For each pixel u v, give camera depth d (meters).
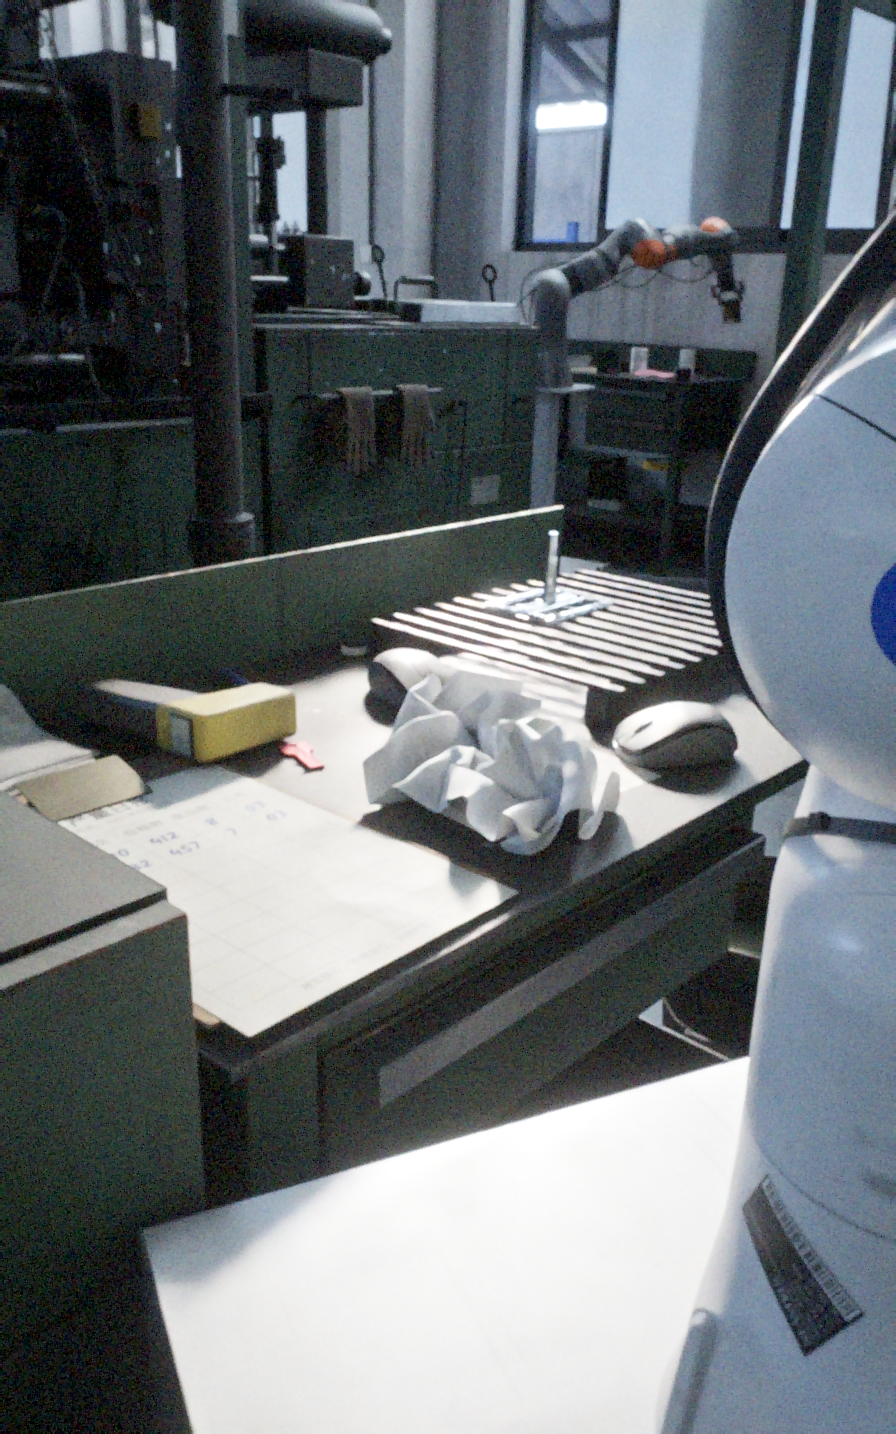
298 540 2.849
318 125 2.870
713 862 0.894
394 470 3.028
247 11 2.633
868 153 5.031
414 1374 0.446
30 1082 0.458
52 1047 0.461
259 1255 0.498
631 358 5.467
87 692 0.952
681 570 5.282
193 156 2.041
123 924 0.485
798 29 5.059
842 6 1.550
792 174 5.270
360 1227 0.515
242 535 2.270
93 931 0.479
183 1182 0.534
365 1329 0.464
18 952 0.462
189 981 0.506
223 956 0.632
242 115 2.336
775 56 5.161
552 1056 0.833
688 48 5.417
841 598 0.213
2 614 0.938
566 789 0.764
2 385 2.899
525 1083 0.815
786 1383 0.349
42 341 2.729
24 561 2.233
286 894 0.702
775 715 0.243
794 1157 0.345
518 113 6.058
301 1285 0.484
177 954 0.497
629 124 5.705
